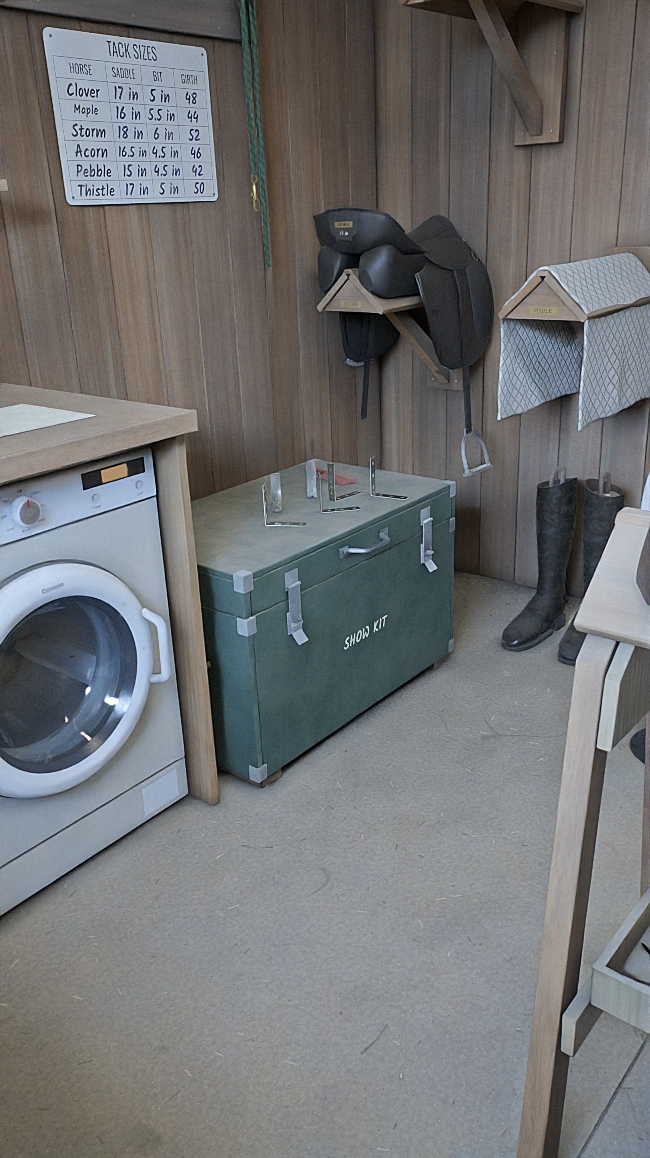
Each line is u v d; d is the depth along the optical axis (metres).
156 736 2.038
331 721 2.342
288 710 2.193
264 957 1.706
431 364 3.078
